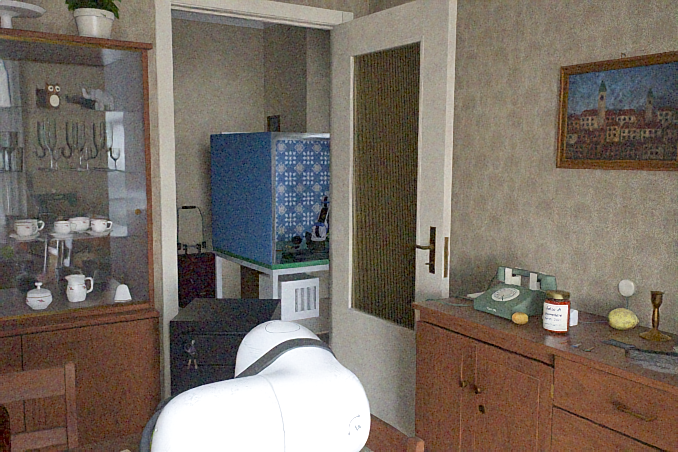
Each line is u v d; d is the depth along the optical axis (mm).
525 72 2632
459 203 2997
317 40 5340
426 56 2786
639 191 2243
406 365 3024
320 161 5376
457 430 2386
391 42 2987
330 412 507
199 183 5756
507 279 2485
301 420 495
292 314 4729
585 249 2437
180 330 2303
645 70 2193
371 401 3287
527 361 2089
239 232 4499
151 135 2962
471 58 2883
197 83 5658
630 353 1887
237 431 472
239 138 4411
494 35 2762
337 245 3479
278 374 523
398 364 3076
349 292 3410
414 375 2978
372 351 3254
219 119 5796
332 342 3579
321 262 4326
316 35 5330
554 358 2024
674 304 2162
